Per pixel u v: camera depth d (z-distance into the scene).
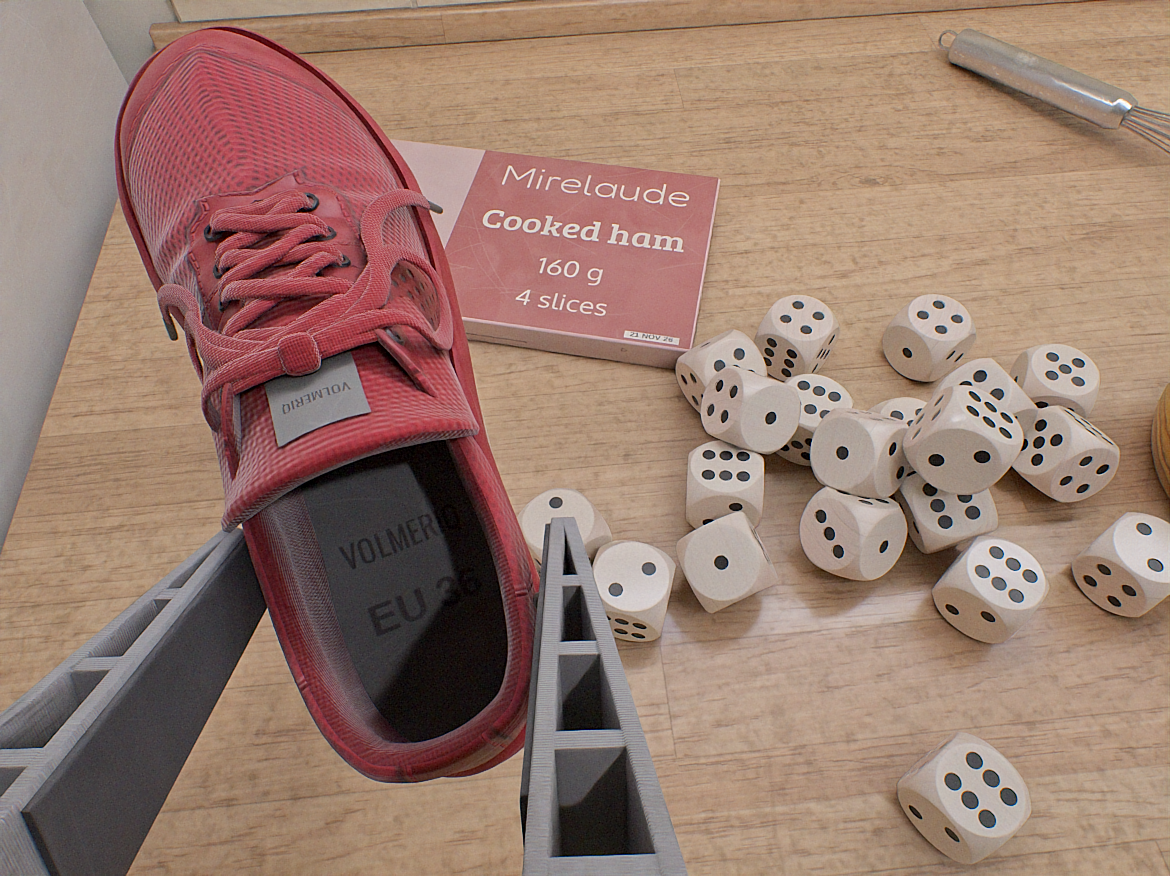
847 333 0.399
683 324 0.382
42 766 0.086
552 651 0.102
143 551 0.339
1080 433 0.318
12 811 0.081
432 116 0.497
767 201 0.451
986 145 0.475
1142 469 0.354
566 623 0.119
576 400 0.378
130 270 0.428
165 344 0.400
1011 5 0.554
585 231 0.417
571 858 0.073
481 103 0.504
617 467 0.358
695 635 0.316
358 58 0.532
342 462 0.118
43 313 0.410
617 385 0.383
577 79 0.516
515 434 0.368
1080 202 0.448
